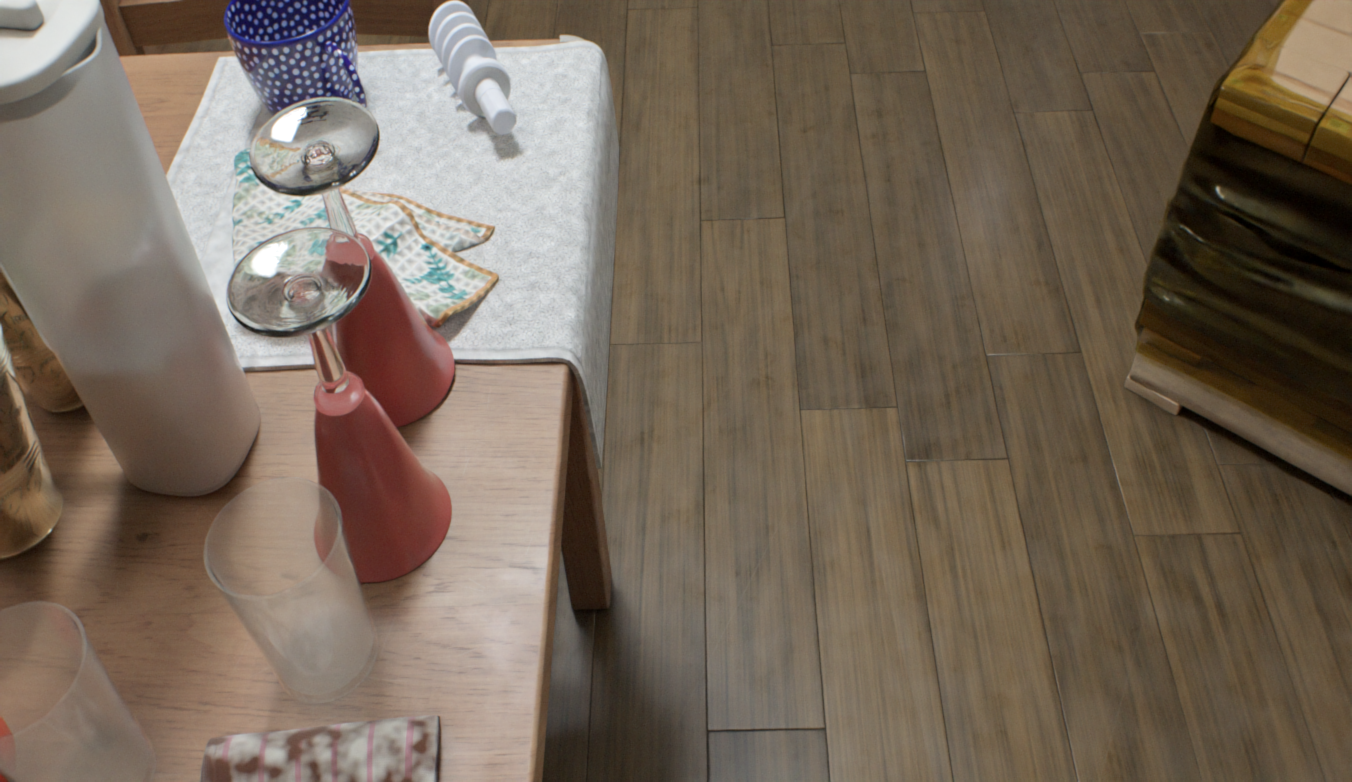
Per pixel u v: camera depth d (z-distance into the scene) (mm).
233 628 685
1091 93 2184
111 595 701
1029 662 1470
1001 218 1978
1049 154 2077
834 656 1482
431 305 812
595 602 1514
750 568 1566
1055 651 1478
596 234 922
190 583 705
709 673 1472
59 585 706
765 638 1500
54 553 721
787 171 2070
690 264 1932
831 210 2003
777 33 2331
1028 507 1614
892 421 1715
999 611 1516
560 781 1391
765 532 1601
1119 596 1524
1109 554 1564
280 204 901
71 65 550
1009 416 1714
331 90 949
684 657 1487
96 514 738
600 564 1455
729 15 2375
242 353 814
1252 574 1539
